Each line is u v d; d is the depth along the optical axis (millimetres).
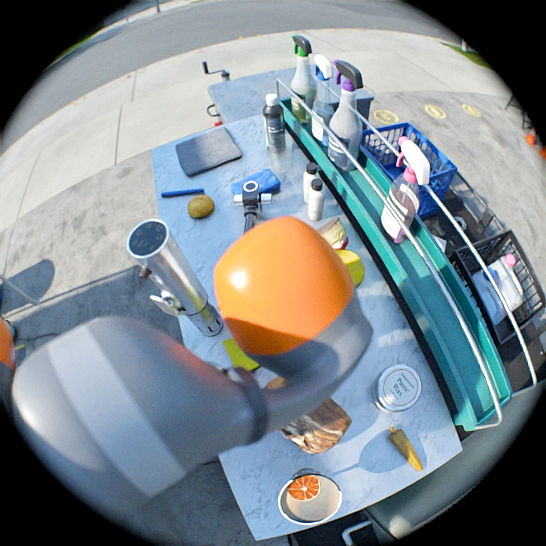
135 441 133
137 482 129
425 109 2521
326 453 496
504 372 450
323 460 489
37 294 1804
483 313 710
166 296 444
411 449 455
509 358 852
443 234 1153
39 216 2240
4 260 2039
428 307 585
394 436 471
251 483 476
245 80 1293
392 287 1061
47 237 2080
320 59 638
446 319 567
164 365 163
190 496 1140
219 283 249
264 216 784
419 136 1101
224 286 243
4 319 1569
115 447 125
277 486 469
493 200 1876
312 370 247
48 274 1883
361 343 252
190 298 469
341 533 639
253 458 503
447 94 2740
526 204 1841
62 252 1972
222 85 1287
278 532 411
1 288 1863
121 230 2001
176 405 154
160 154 970
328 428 454
